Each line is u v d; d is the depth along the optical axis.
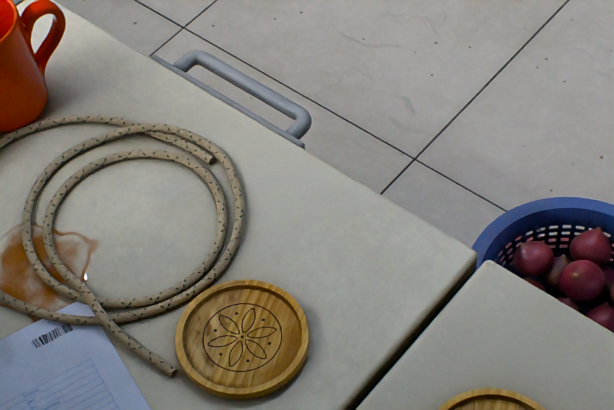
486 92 2.132
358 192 0.976
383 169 2.040
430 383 0.864
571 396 0.850
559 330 0.884
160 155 1.006
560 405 0.847
